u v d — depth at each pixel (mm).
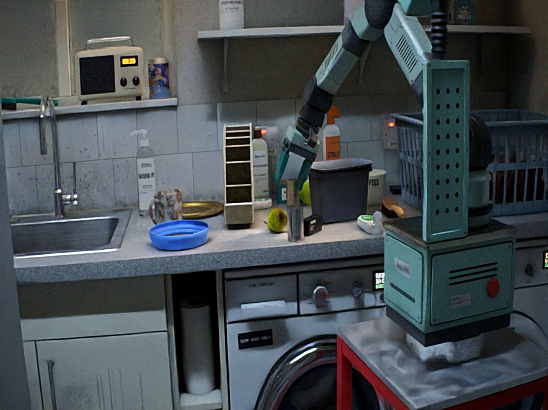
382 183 2155
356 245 1779
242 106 2284
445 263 1313
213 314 2311
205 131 2277
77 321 1728
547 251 1932
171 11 2327
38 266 1649
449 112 1268
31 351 1720
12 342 552
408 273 1374
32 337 1715
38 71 2309
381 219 1971
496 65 2419
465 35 2381
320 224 1870
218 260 1724
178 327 2206
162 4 2342
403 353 1449
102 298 1730
